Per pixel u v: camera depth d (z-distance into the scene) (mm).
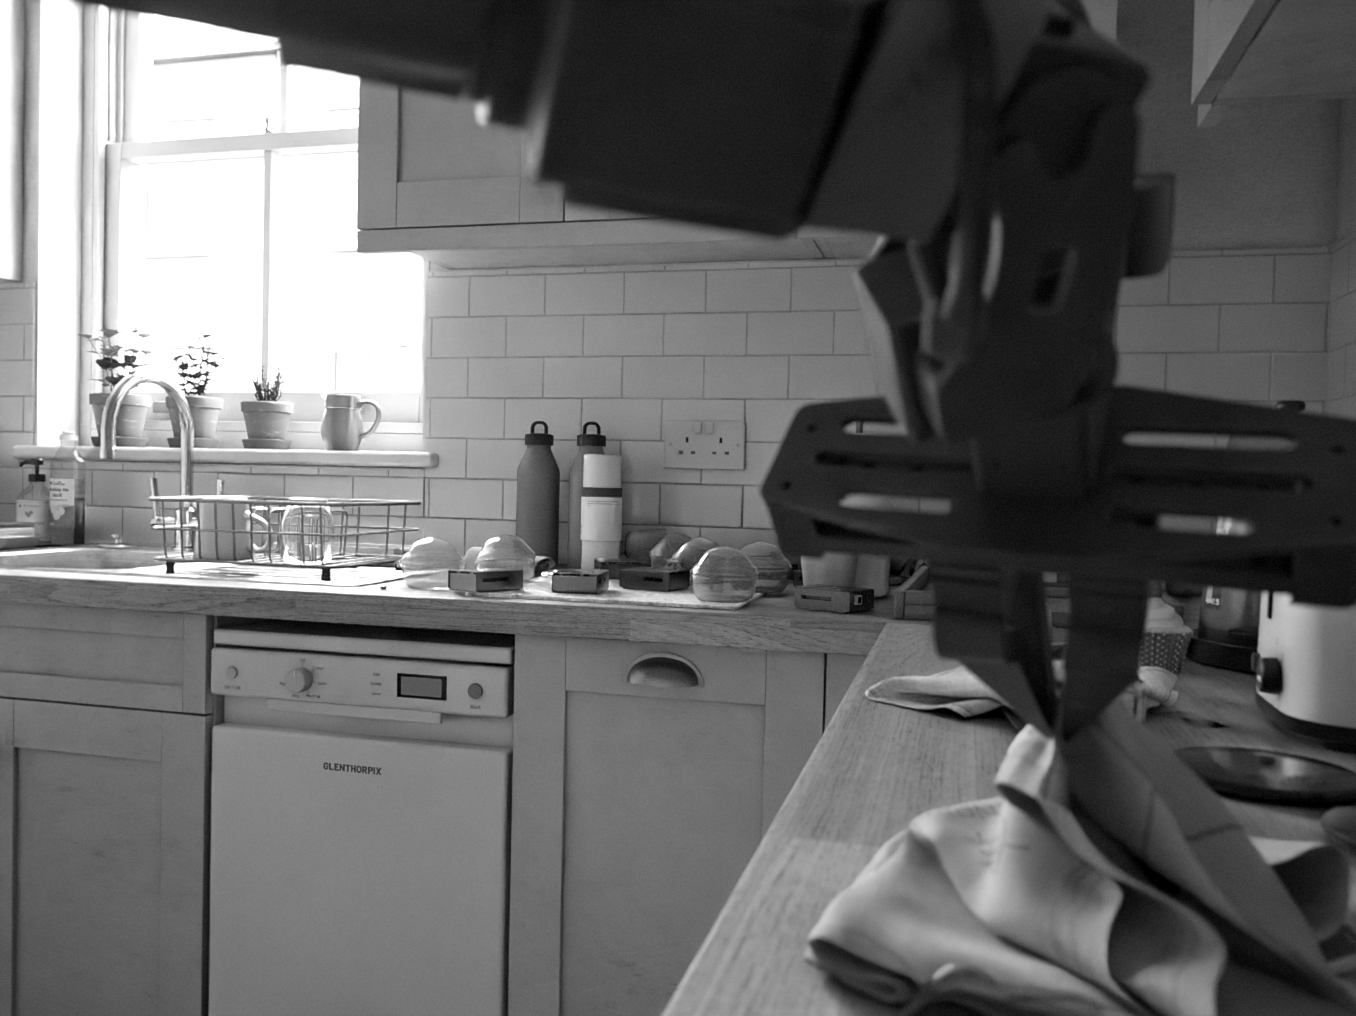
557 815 1404
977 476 287
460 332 2049
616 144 170
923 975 326
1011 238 213
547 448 1924
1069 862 354
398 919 1465
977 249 189
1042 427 266
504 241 1680
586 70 163
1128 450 286
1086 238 216
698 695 1354
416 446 2206
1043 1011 312
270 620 1633
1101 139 203
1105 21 1454
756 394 1910
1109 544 266
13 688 1617
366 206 1734
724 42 163
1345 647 663
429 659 1469
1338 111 1682
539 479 1901
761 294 1904
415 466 2052
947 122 187
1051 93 199
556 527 1927
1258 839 409
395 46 187
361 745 1474
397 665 1454
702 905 1366
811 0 164
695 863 1367
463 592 1472
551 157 170
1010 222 211
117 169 2400
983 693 736
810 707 1319
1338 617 665
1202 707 799
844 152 187
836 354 1873
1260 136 1710
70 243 2371
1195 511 266
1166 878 356
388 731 1495
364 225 1735
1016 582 342
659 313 1951
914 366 245
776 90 169
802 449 323
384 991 1472
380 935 1472
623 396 1971
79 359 2404
